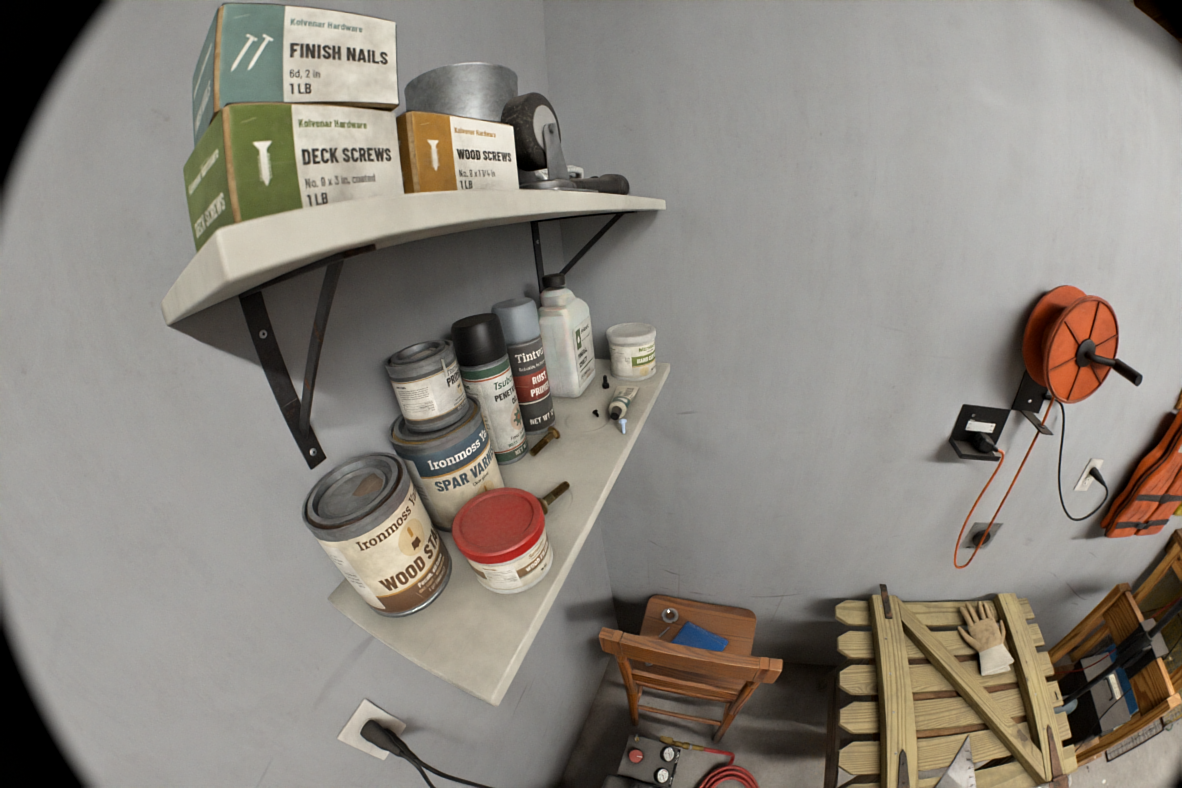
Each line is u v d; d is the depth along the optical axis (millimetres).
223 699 145
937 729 540
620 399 595
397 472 286
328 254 126
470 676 241
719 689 771
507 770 618
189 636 135
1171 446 310
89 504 74
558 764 917
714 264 676
